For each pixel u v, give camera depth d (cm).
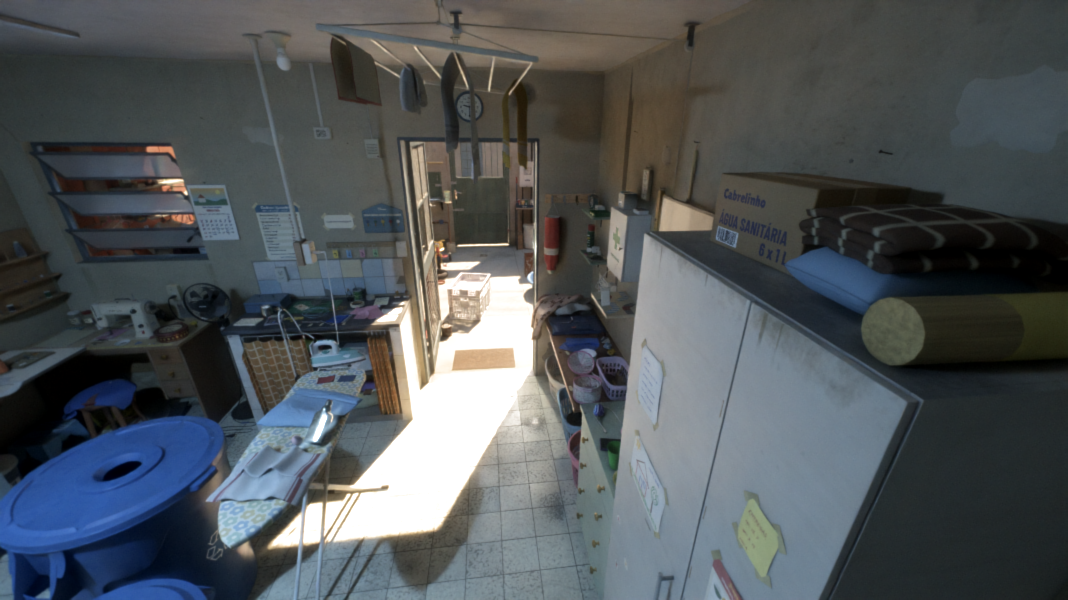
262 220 305.8
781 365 63.5
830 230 64.1
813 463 57.9
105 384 289.0
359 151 295.9
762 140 131.9
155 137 276.7
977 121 74.3
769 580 68.3
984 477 51.2
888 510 51.4
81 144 278.4
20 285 274.3
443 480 275.1
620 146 269.6
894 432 46.1
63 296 309.3
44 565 145.2
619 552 154.4
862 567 55.8
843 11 100.9
